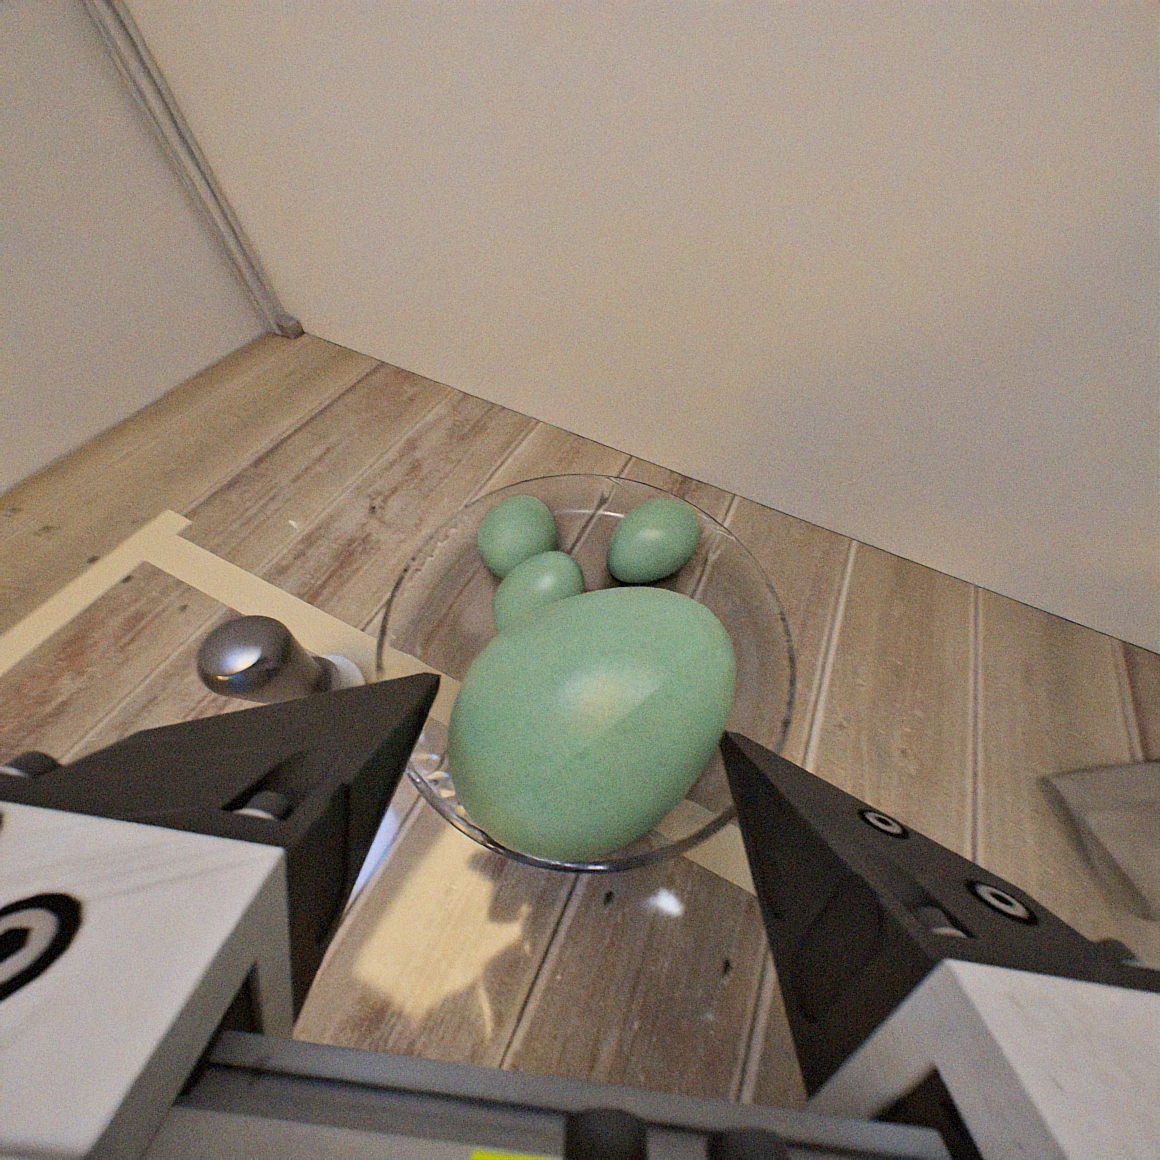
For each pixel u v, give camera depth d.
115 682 0.304
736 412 0.353
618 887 0.254
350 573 0.357
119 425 0.436
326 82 0.305
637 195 0.272
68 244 0.362
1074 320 0.227
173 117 0.374
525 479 0.418
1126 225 0.197
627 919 0.246
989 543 0.339
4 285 0.341
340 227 0.391
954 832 0.275
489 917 0.244
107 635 0.321
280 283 0.484
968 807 0.283
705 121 0.233
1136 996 0.052
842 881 0.068
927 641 0.344
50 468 0.403
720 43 0.211
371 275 0.417
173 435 0.431
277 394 0.469
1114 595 0.326
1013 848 0.271
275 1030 0.055
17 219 0.334
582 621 0.096
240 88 0.336
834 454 0.342
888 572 0.377
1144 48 0.165
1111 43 0.167
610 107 0.246
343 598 0.345
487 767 0.090
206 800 0.053
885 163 0.216
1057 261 0.214
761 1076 0.216
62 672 0.306
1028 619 0.358
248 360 0.498
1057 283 0.220
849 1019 0.062
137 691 0.301
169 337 0.446
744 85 0.217
